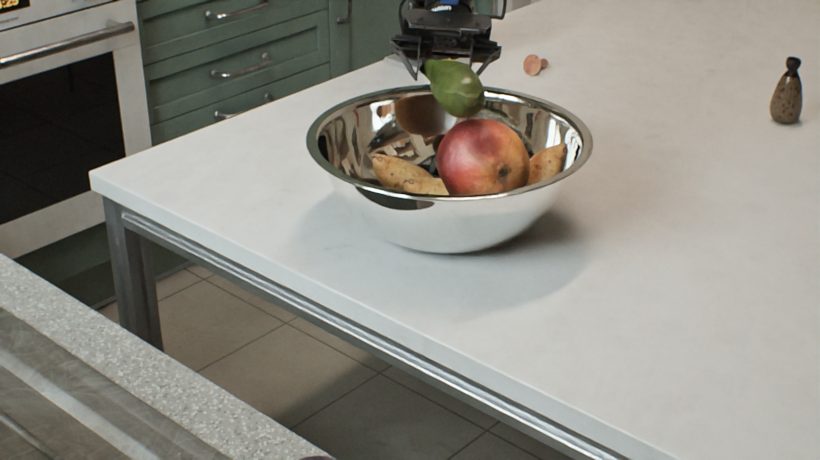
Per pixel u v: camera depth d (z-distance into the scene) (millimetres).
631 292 1435
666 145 1825
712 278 1464
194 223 1599
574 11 2429
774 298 1422
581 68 2130
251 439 902
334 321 1487
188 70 2685
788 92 1867
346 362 2579
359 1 3039
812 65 2142
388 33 3165
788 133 1866
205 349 2625
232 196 1669
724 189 1688
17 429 916
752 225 1590
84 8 2401
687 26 2341
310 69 2972
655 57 2181
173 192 1681
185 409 935
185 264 2949
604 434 1213
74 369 979
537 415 1287
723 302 1414
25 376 979
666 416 1215
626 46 2236
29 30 2289
